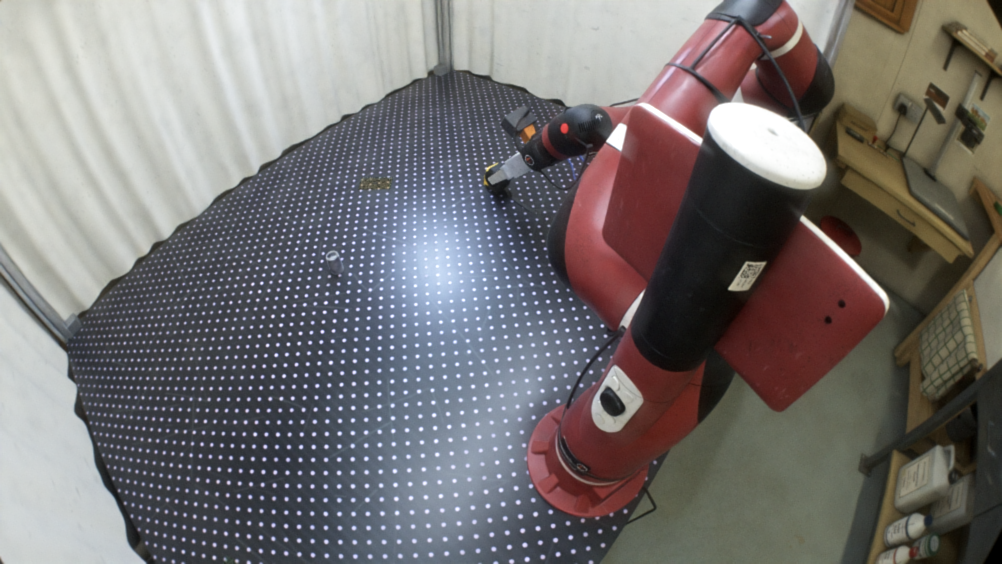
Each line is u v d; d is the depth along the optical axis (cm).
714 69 43.0
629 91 124.0
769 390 31.4
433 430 71.6
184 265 94.6
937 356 108.3
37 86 48.6
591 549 58.4
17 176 53.1
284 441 68.6
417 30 140.6
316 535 58.4
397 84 149.4
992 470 46.3
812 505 116.7
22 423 39.2
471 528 60.9
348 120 136.1
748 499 122.2
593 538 59.6
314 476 65.0
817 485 121.4
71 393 66.3
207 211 107.8
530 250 98.3
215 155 104.3
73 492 42.3
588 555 57.8
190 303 87.0
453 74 158.1
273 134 118.2
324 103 128.2
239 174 115.3
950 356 100.0
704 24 45.0
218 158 105.5
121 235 88.6
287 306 87.4
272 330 83.4
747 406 145.6
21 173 54.1
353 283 91.7
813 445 132.2
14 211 54.5
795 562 103.8
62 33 47.8
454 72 159.4
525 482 66.0
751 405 145.7
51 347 67.3
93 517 44.1
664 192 33.7
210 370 76.4
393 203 108.2
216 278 92.0
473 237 100.7
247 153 111.8
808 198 20.5
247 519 58.5
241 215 106.2
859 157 129.9
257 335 82.5
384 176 115.5
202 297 88.3
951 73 96.2
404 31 137.1
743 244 23.7
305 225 103.3
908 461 100.8
